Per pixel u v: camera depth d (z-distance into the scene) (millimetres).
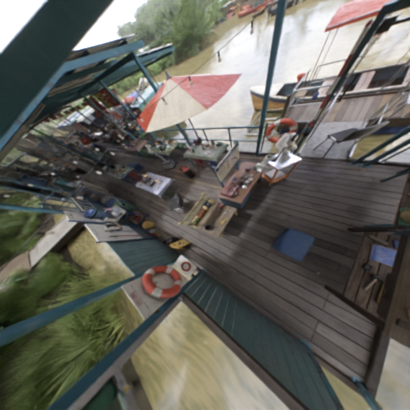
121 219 3315
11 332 646
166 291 1271
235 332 1227
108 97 5819
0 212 7446
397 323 902
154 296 1187
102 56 1747
